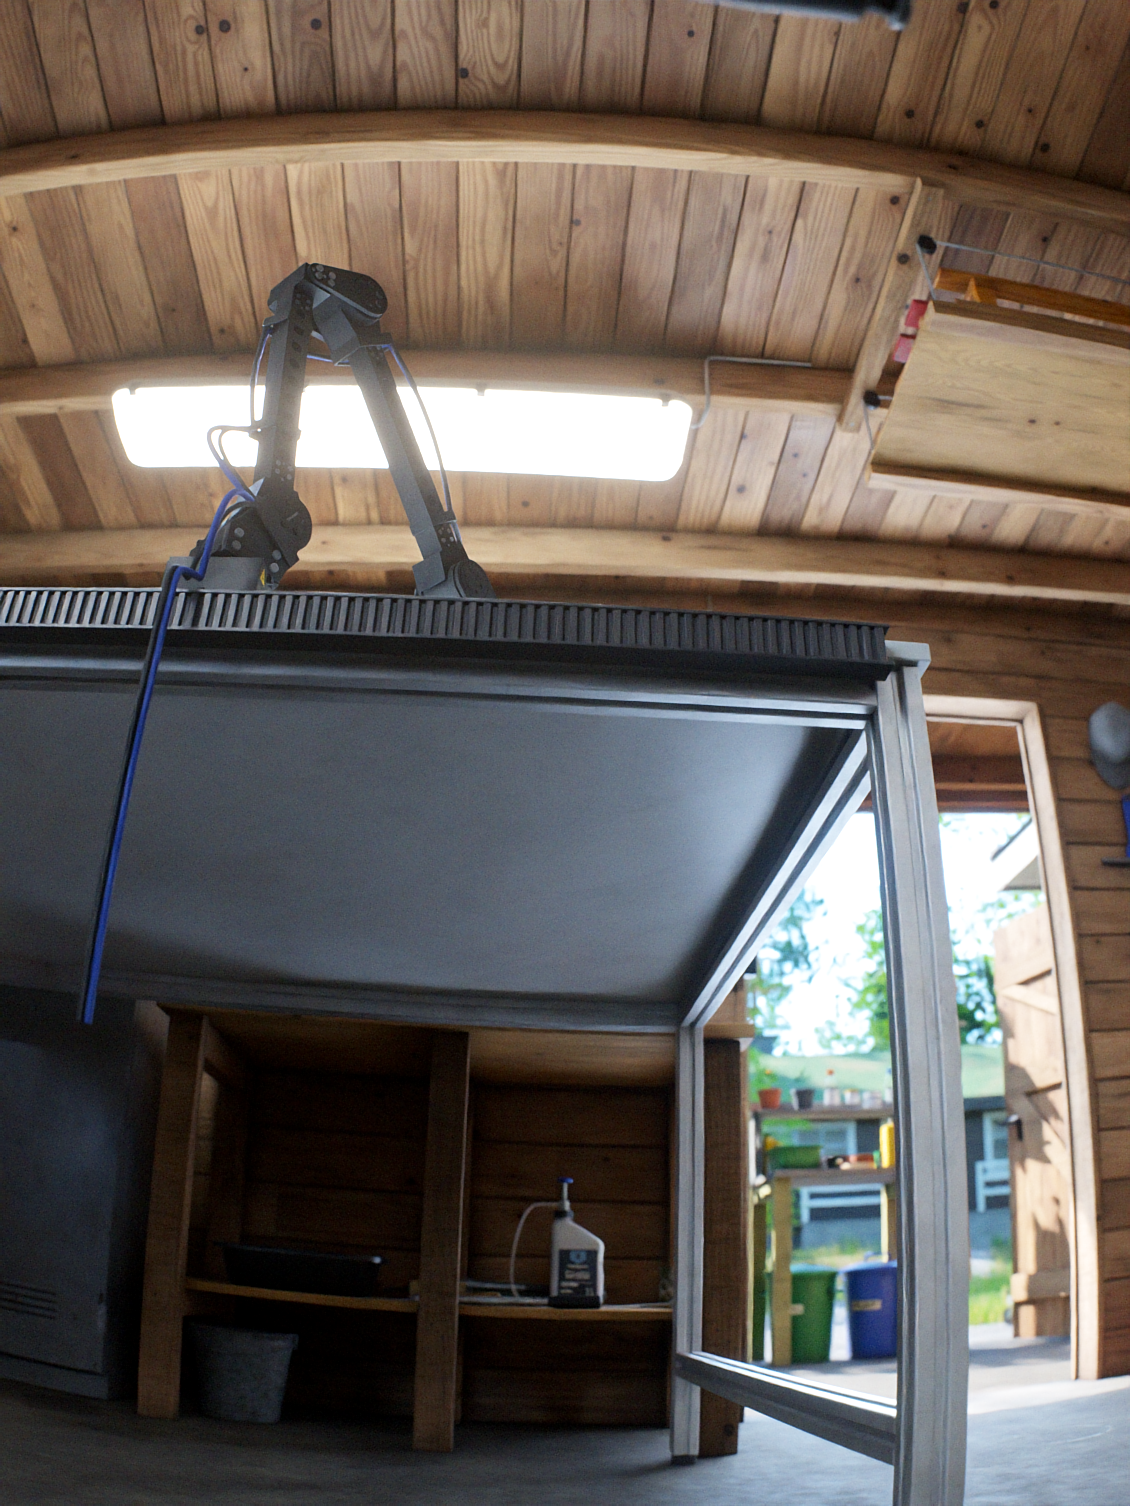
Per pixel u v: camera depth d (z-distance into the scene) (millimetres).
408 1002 2108
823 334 2417
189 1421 1830
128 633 963
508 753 1212
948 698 3241
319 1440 1824
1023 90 1764
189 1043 2154
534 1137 2623
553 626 980
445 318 2387
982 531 3054
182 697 1120
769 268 2248
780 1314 4162
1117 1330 2408
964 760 4320
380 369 1364
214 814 1385
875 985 38161
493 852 1463
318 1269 2076
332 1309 2403
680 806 1320
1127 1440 1427
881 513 3001
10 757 1258
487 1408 2315
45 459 2731
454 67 1798
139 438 2327
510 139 1837
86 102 1778
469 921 1715
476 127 1853
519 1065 2482
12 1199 2051
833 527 3062
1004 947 5040
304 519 1133
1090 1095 2700
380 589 3308
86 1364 1908
